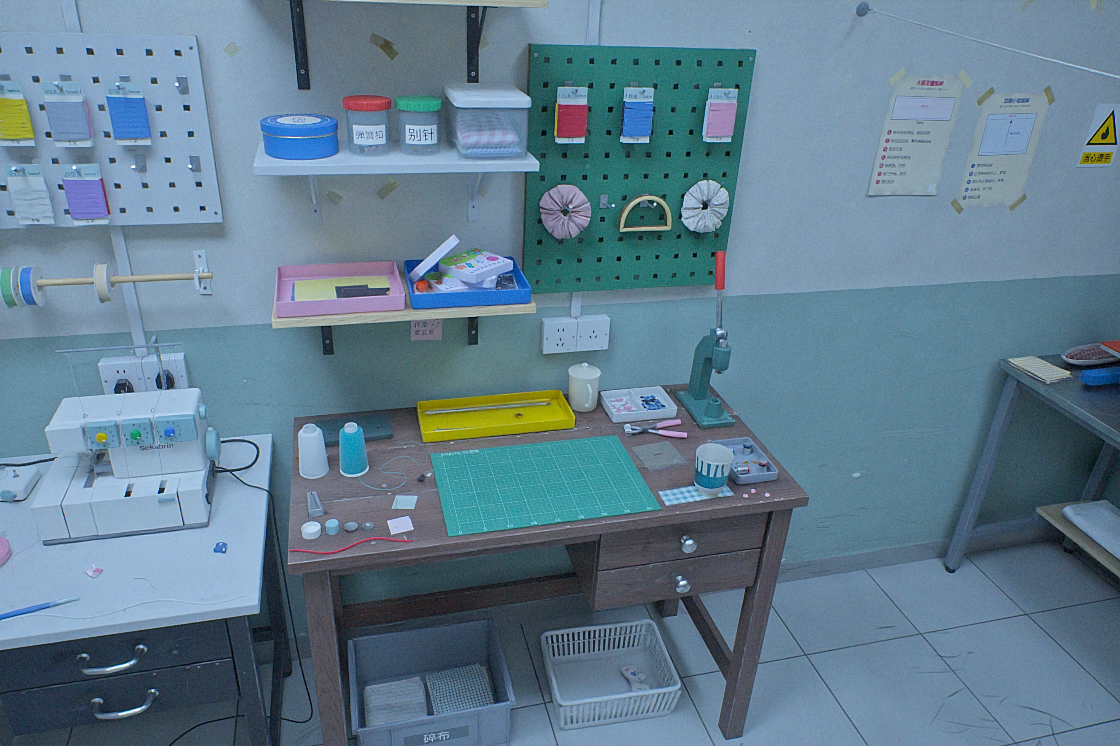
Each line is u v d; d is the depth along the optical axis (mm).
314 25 1600
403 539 1588
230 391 1905
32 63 1483
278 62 1614
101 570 1522
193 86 1566
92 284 1716
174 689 1553
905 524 2741
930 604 2653
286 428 1986
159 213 1656
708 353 2007
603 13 1730
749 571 1889
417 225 1838
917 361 2417
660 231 1966
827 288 2210
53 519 1556
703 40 1812
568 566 2434
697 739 2152
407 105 1564
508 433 1944
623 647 2426
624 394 2128
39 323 1725
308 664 2312
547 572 2424
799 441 2442
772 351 2260
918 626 2562
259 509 1714
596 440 1939
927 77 1995
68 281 1625
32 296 1592
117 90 1514
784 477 1843
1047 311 2459
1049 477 2822
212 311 1808
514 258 1935
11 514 1661
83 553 1568
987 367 2502
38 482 1760
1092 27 2050
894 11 1896
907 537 2775
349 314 1650
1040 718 2266
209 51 1574
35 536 1605
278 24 1584
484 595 2324
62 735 2073
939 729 2217
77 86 1479
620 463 1857
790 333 2248
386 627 2357
